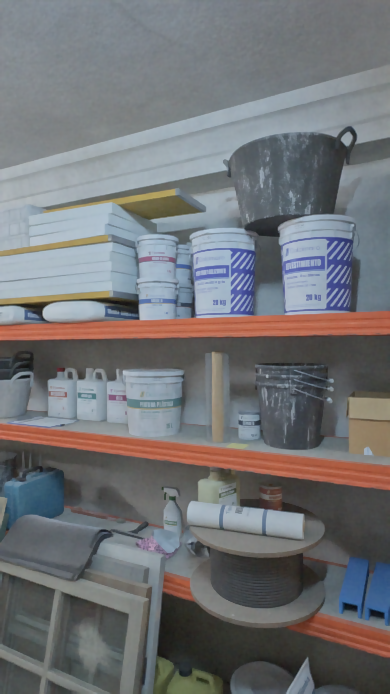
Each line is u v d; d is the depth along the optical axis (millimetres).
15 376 2590
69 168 2544
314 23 1507
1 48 1620
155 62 1709
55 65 1722
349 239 1723
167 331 1942
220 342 2400
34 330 2315
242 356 2343
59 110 2055
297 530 1655
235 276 1876
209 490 1886
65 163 2519
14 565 2121
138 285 2062
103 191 2469
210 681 2019
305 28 1531
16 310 2316
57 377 2668
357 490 2086
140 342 2638
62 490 2667
